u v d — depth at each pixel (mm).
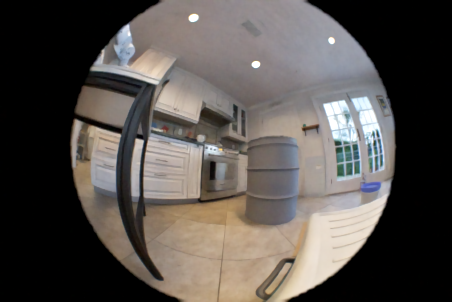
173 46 911
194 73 1675
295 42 772
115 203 377
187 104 1597
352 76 637
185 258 248
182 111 1526
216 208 1151
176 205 1014
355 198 484
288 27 529
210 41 980
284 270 153
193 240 442
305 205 1007
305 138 1728
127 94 156
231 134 2352
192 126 1862
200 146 1414
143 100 185
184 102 1558
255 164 958
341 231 57
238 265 252
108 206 248
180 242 380
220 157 1608
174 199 1059
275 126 2283
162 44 774
